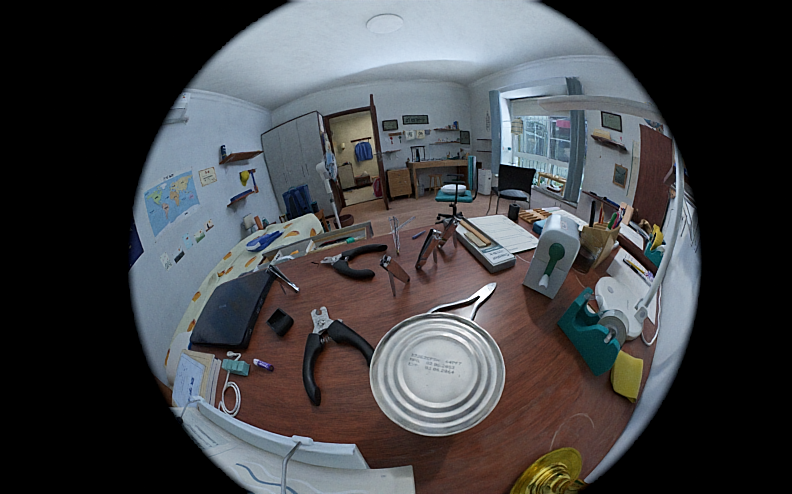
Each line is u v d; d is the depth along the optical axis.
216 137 0.542
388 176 2.906
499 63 1.075
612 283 0.165
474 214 2.363
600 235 0.201
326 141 2.204
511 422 0.090
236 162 1.086
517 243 0.329
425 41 0.793
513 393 0.116
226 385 0.085
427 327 0.099
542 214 0.460
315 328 0.196
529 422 0.082
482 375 0.069
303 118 1.669
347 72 1.355
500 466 0.050
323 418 0.105
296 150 1.961
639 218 0.340
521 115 1.932
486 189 3.122
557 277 0.183
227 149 0.827
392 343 0.092
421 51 1.043
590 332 0.108
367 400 0.129
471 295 0.238
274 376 0.134
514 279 0.252
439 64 1.428
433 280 0.273
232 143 0.883
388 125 2.619
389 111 2.442
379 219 2.501
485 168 3.155
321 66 0.943
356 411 0.118
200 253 0.644
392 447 0.086
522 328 0.178
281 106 1.558
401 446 0.087
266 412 0.086
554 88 0.849
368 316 0.224
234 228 1.214
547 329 0.166
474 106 2.518
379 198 3.569
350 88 1.906
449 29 0.505
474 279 0.264
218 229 0.925
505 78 1.389
